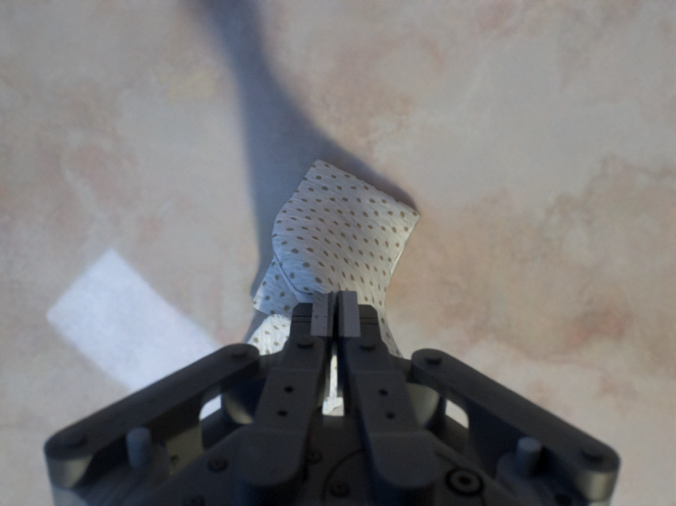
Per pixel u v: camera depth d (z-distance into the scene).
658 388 0.300
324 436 0.126
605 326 0.299
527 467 0.125
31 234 0.299
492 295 0.299
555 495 0.120
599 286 0.298
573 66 0.293
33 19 0.294
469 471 0.117
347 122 0.295
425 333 0.300
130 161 0.297
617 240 0.297
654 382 0.300
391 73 0.294
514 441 0.131
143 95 0.295
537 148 0.295
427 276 0.298
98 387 0.302
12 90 0.296
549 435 0.128
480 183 0.296
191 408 0.137
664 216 0.296
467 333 0.300
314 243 0.222
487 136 0.295
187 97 0.295
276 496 0.102
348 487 0.112
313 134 0.296
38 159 0.297
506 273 0.298
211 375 0.145
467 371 0.152
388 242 0.272
